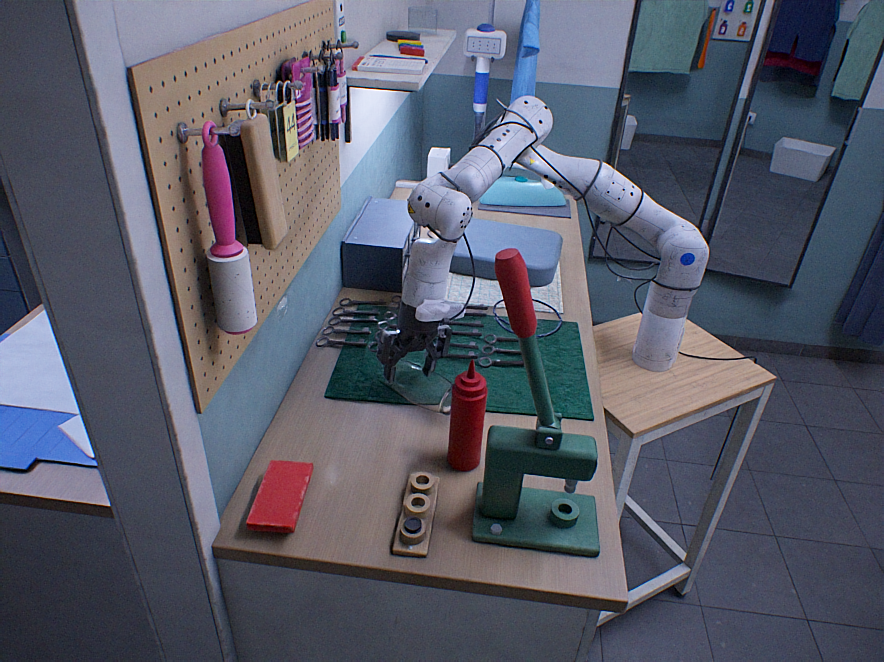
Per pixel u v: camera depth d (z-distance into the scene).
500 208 2.019
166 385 0.745
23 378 1.226
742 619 1.848
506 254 0.749
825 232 2.690
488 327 1.438
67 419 1.144
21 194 0.629
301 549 0.924
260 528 0.921
